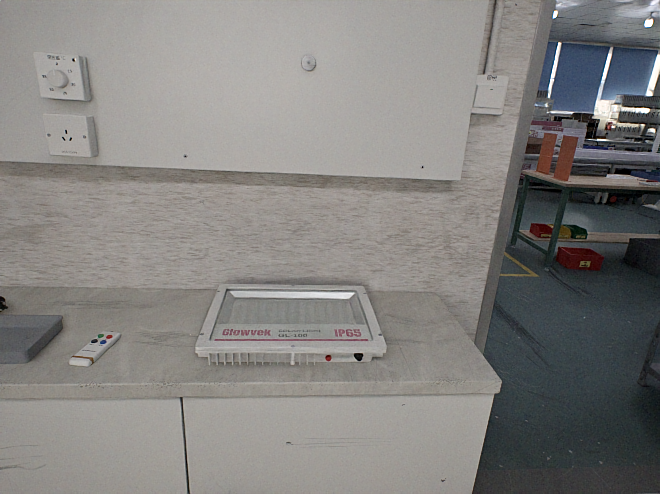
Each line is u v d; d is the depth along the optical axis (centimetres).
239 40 86.2
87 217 100.2
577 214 582.8
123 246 103.4
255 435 79.3
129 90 87.6
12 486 78.3
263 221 104.3
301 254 108.2
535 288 324.2
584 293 320.4
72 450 76.8
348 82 90.8
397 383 76.6
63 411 73.8
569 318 279.0
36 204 98.1
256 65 88.1
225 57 87.0
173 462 79.7
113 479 79.8
